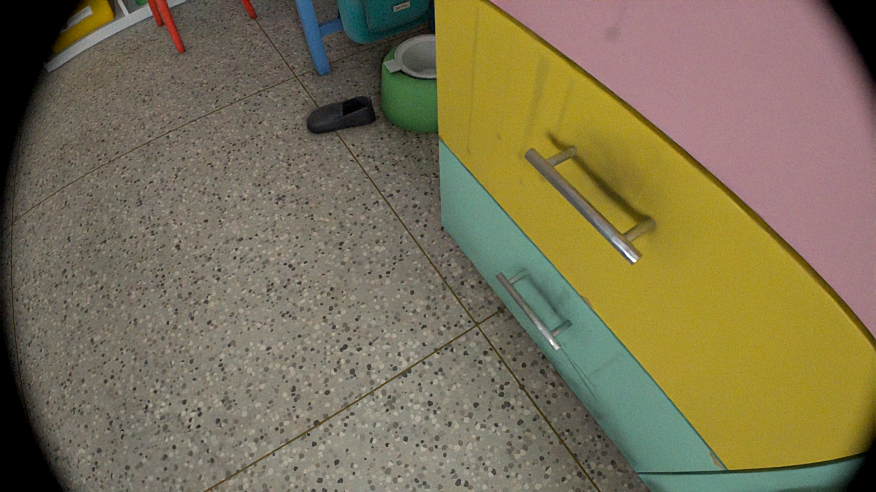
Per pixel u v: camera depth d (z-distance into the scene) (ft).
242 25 4.533
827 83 0.540
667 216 1.003
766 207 0.752
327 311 2.766
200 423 2.380
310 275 2.900
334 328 2.707
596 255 1.364
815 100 0.572
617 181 1.098
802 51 0.550
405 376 2.556
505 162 1.574
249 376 2.537
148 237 3.047
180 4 4.890
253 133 3.605
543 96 1.181
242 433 2.362
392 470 2.287
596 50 0.924
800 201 0.682
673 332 1.207
